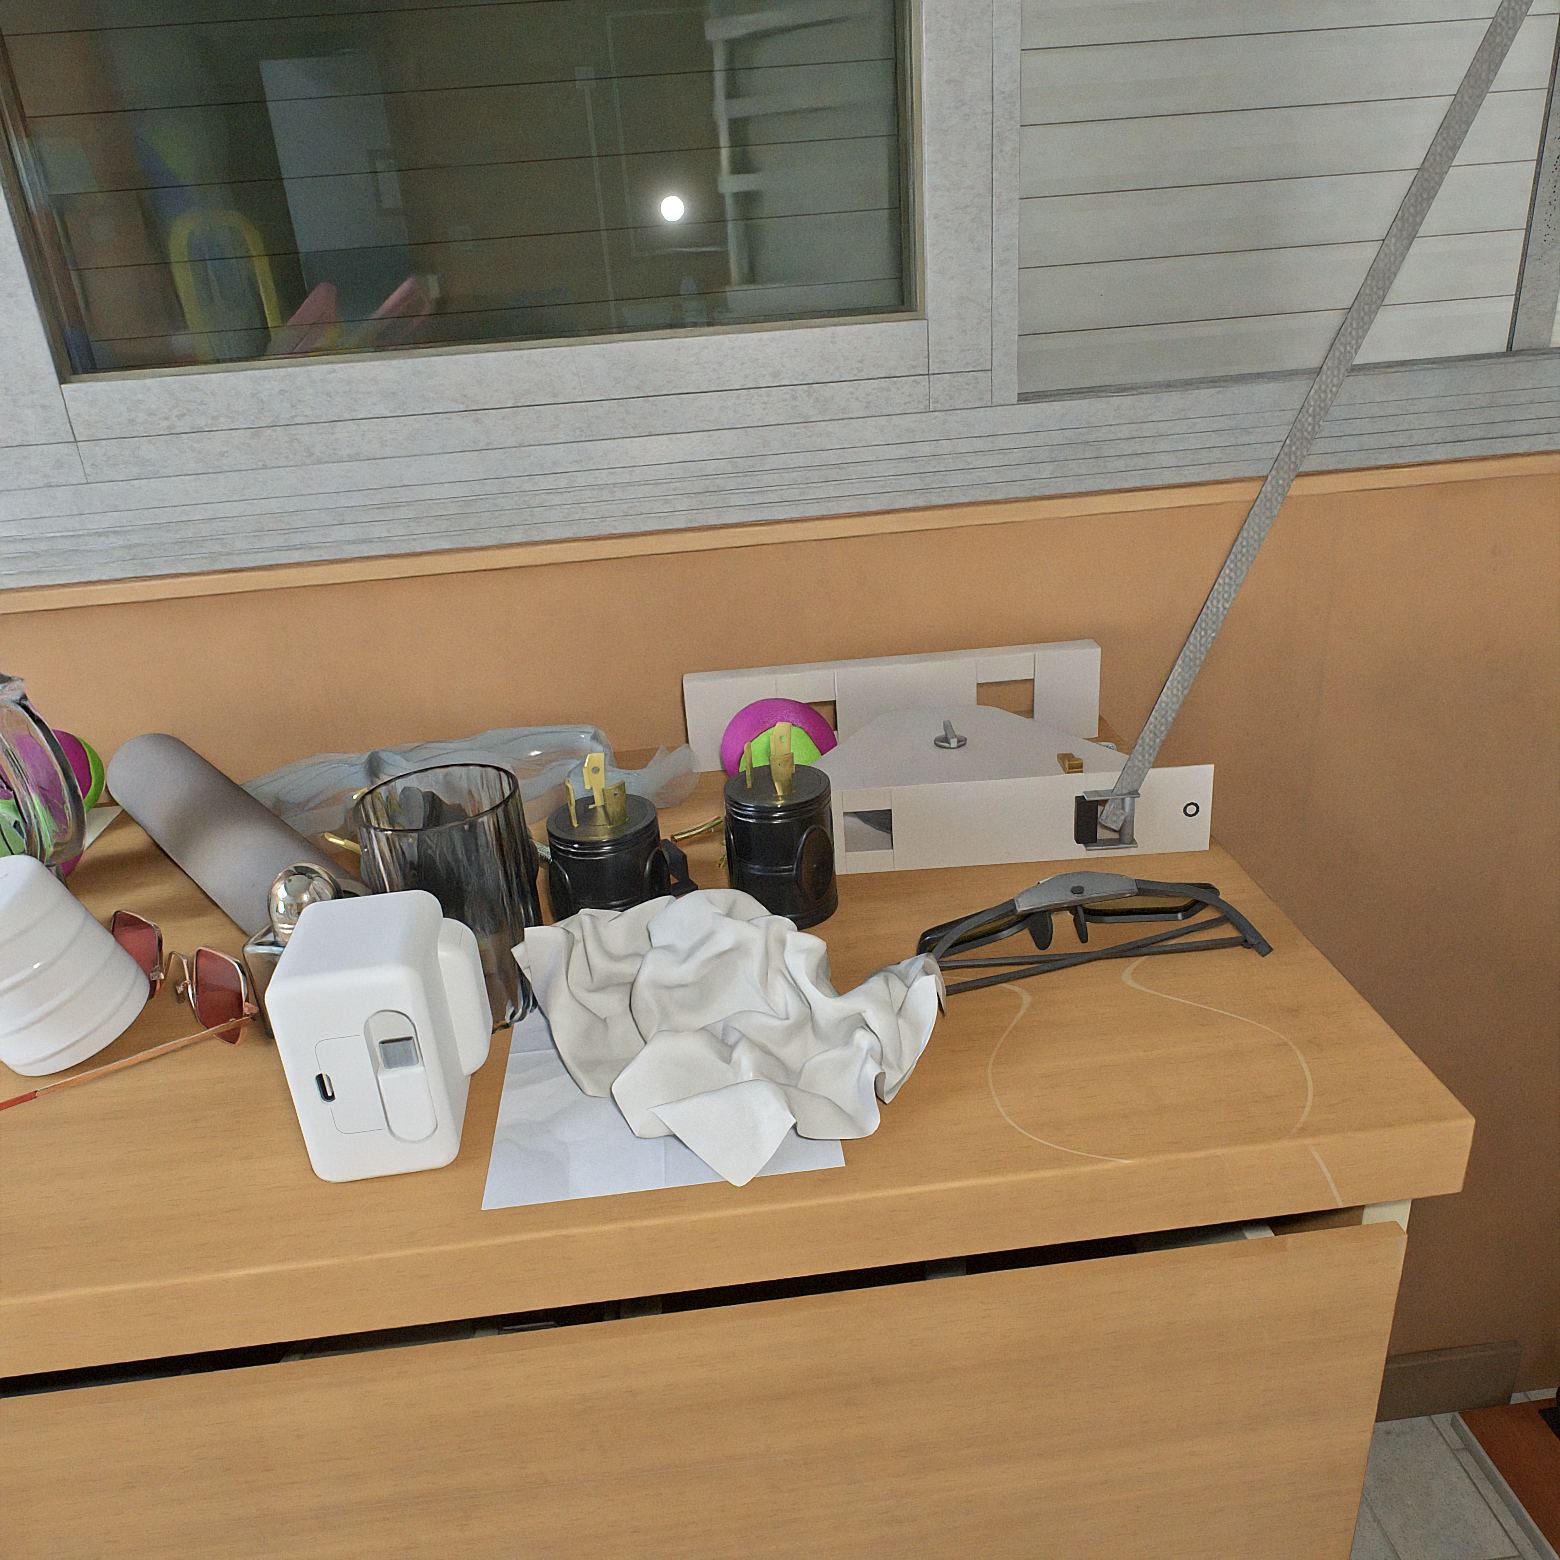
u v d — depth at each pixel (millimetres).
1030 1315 455
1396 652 859
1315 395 573
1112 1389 475
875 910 593
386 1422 445
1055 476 783
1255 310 910
